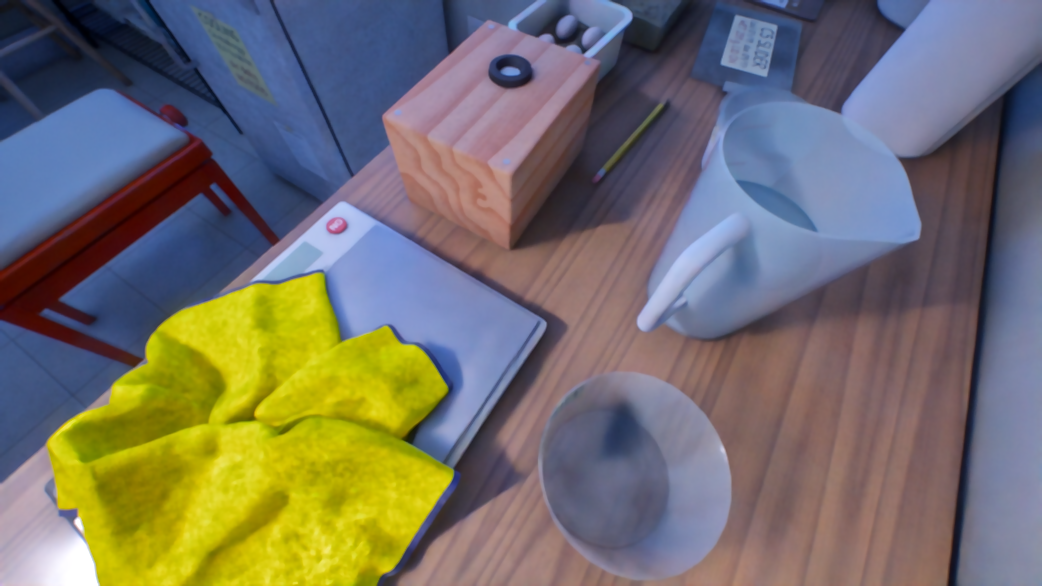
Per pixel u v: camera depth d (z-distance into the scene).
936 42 0.382
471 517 0.282
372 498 0.266
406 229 0.391
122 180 0.913
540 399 0.321
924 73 0.398
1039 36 0.341
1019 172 0.455
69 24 1.792
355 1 0.956
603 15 0.487
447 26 1.284
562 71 0.352
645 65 0.523
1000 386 0.340
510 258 0.380
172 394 0.269
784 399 0.328
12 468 1.066
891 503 0.296
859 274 0.387
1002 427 0.321
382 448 0.248
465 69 0.348
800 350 0.348
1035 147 0.453
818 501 0.295
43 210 0.842
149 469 0.242
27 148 0.918
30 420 1.121
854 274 0.386
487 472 0.295
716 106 0.491
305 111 1.004
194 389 0.300
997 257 0.418
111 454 0.243
